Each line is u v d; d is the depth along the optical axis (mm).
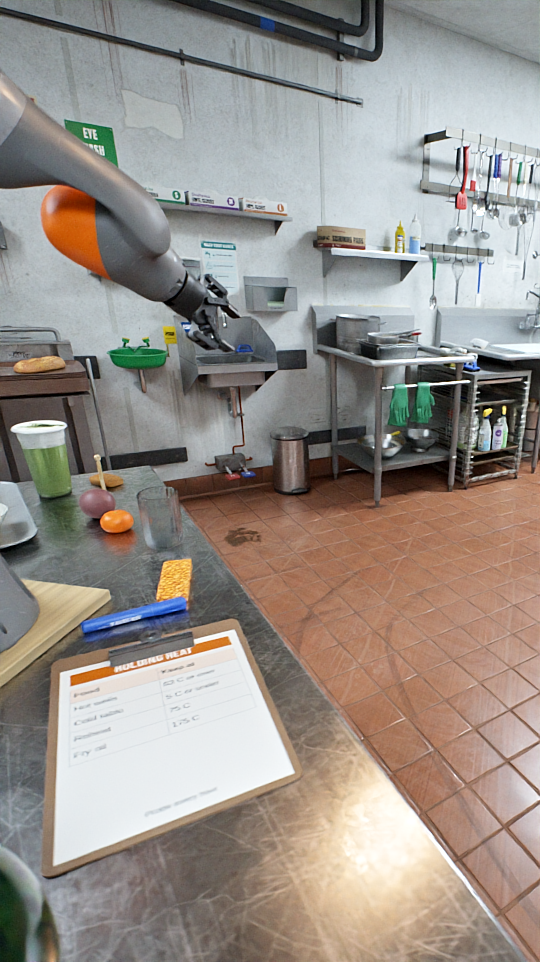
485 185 3906
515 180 4038
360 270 3592
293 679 704
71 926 433
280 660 736
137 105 2634
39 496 1173
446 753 1742
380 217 3541
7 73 2346
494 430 3880
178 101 2720
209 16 2671
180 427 3289
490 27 3303
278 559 2813
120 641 753
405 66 3291
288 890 467
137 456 3187
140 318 2963
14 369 2384
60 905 446
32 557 942
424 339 4078
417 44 3286
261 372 3105
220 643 754
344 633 2282
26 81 2388
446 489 3867
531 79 3814
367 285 3658
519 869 1415
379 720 1853
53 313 2736
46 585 835
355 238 3298
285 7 2769
